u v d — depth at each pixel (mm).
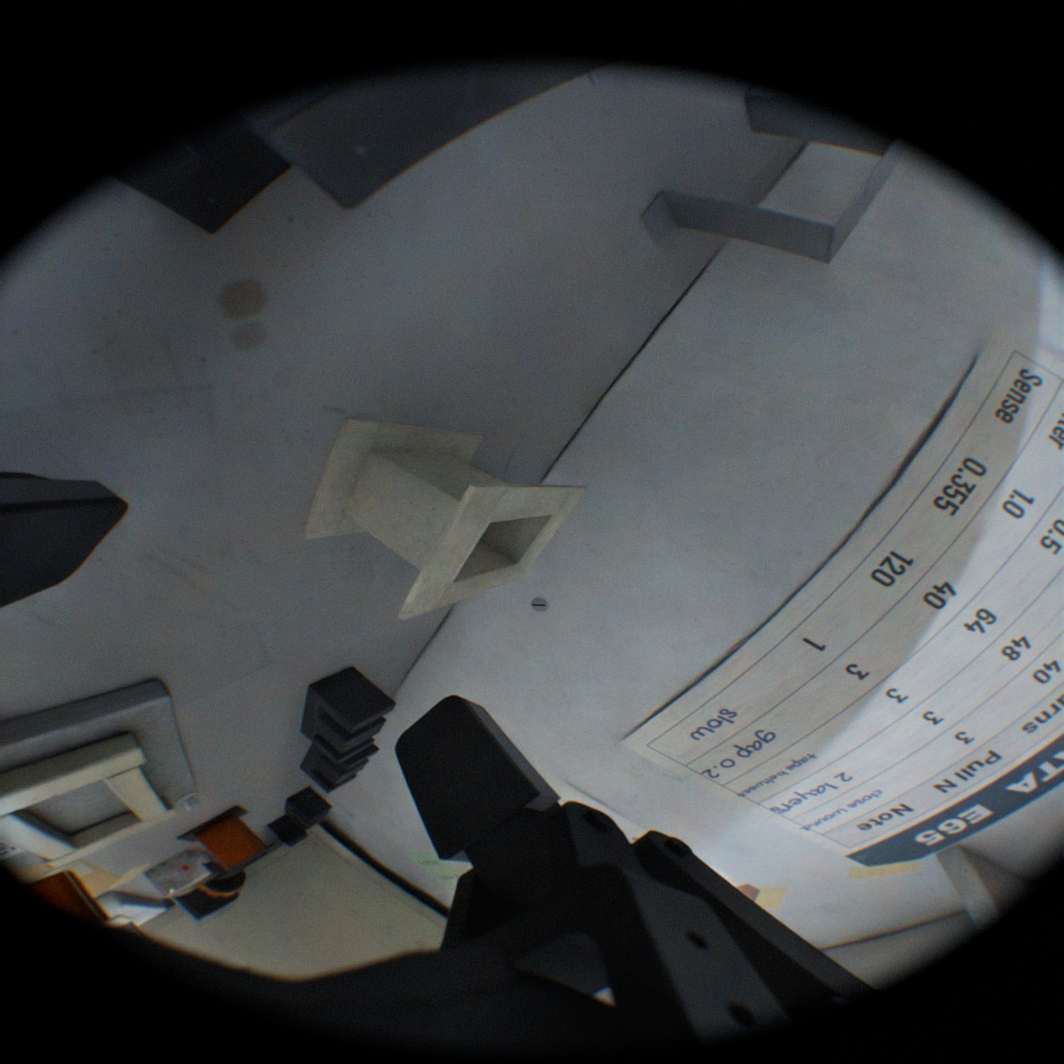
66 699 64
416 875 361
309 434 79
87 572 56
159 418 51
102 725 68
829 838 147
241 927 224
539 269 82
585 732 205
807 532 141
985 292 80
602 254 90
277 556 99
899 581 125
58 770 54
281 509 89
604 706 197
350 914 297
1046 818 87
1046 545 92
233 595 95
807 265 112
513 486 81
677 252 110
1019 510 96
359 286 58
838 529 135
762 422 140
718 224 84
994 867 94
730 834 175
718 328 138
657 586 174
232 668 114
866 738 137
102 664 70
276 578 104
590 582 188
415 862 345
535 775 58
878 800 135
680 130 56
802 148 91
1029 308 72
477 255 68
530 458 164
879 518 125
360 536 121
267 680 135
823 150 82
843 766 142
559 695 208
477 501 74
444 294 72
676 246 107
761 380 136
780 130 59
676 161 68
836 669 141
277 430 72
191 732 115
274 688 143
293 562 106
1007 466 96
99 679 71
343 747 168
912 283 94
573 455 180
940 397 104
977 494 104
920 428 112
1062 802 84
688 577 167
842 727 142
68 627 57
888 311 104
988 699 109
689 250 113
